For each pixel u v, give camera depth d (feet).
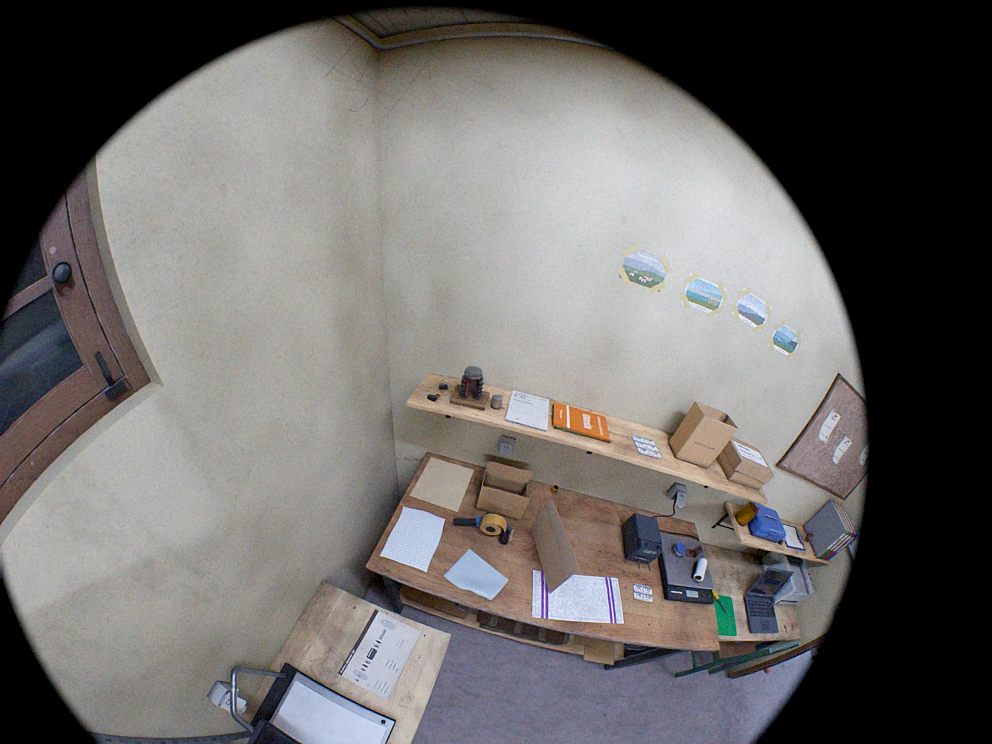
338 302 2.431
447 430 4.329
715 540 3.535
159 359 1.077
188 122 0.525
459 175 1.995
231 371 1.581
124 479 1.002
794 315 1.219
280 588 2.616
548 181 1.771
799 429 1.775
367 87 1.325
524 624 4.548
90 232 0.518
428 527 3.662
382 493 5.044
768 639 1.959
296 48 0.576
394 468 5.339
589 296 2.362
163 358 1.098
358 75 1.150
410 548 3.421
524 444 3.951
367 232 2.426
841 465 1.383
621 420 3.019
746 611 2.491
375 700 2.401
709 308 1.814
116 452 0.939
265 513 2.230
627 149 1.250
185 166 0.696
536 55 0.842
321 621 3.071
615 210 1.705
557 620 2.688
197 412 1.409
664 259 1.776
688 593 2.563
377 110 1.618
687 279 1.772
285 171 1.274
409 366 3.791
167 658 1.234
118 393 0.996
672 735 2.594
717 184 1.007
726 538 3.390
